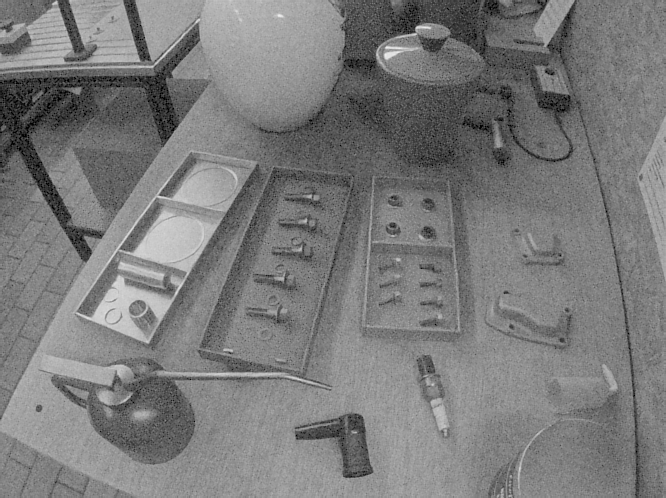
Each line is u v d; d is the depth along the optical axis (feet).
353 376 1.347
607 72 1.826
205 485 1.145
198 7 3.286
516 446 1.164
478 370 1.330
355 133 2.092
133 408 1.038
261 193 1.773
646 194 1.354
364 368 1.362
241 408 1.295
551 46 2.652
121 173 4.369
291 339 1.428
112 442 1.030
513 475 0.910
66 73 3.095
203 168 1.970
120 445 1.036
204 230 1.736
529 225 1.689
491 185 1.837
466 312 1.465
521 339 1.383
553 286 1.503
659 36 1.290
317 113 2.070
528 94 2.275
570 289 1.490
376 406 1.281
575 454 0.877
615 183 1.685
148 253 1.677
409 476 1.141
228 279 1.535
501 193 1.805
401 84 1.602
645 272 1.332
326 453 1.198
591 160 1.921
